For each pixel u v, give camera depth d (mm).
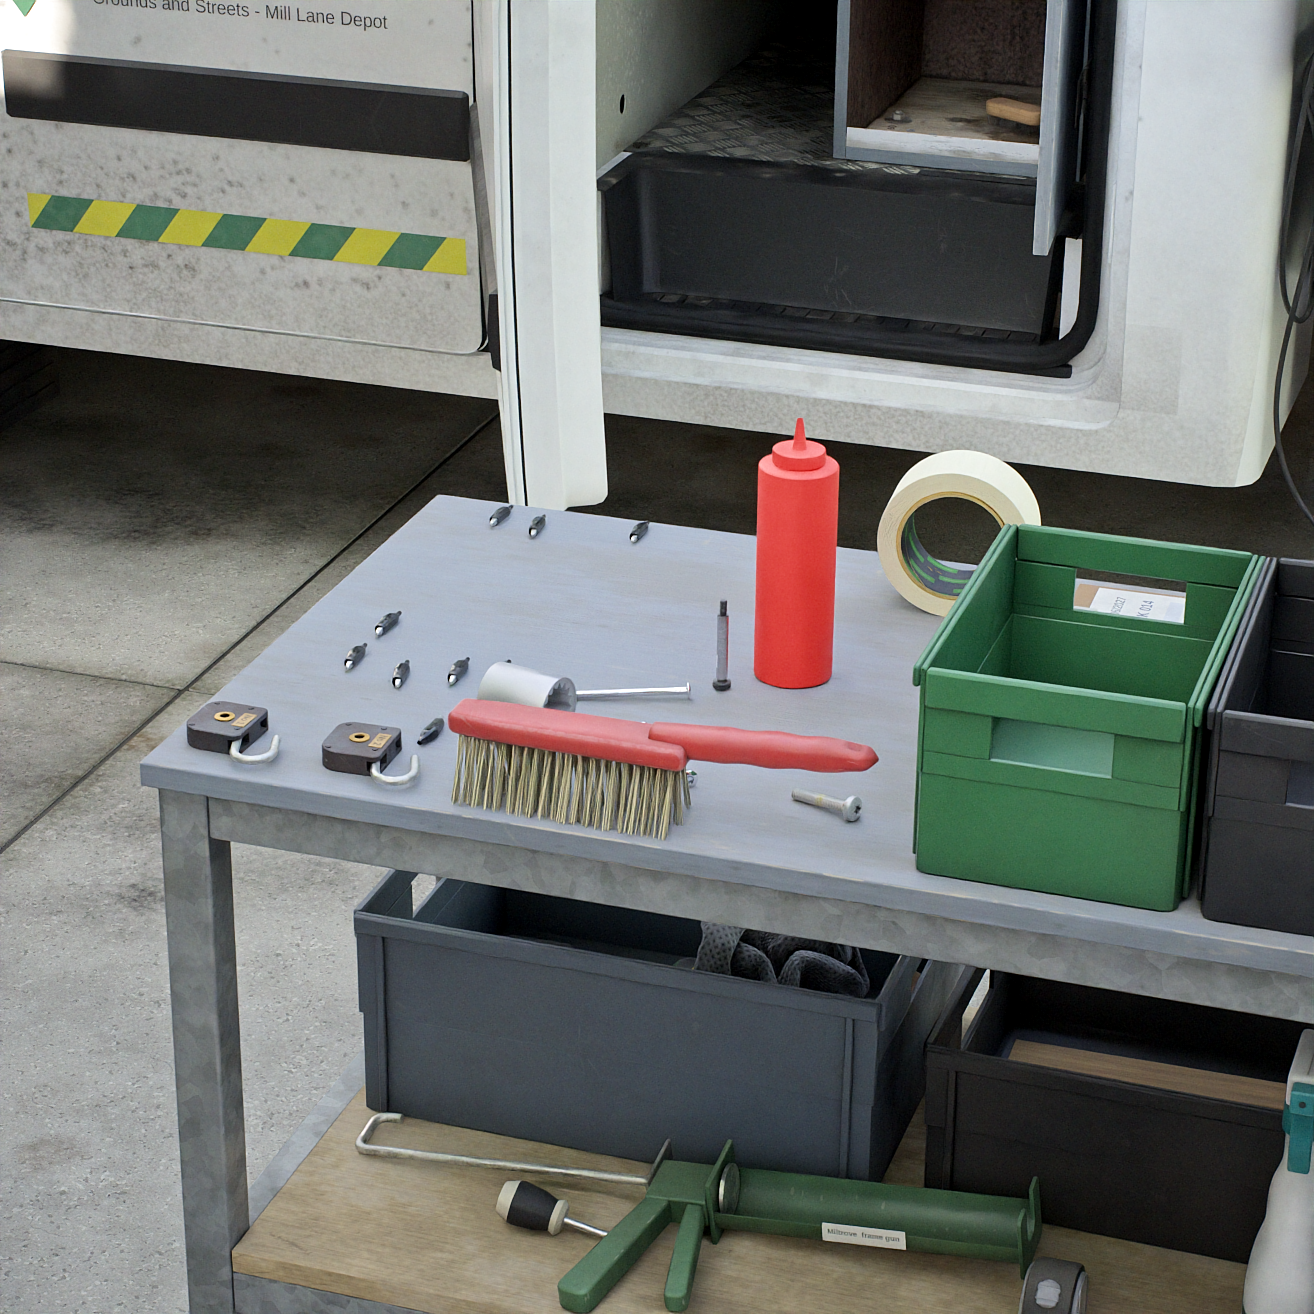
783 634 2217
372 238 4213
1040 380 4064
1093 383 4004
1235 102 3765
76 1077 3311
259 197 4242
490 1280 2235
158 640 4340
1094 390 4000
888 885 1972
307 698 2213
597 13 4209
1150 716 1887
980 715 1927
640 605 2368
